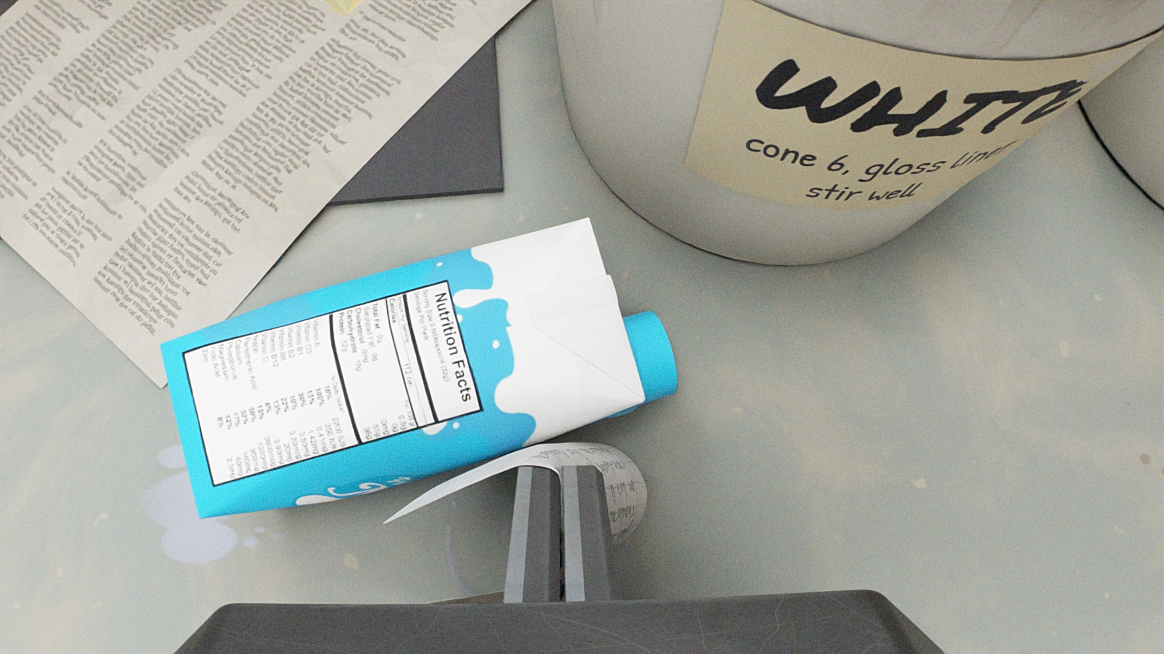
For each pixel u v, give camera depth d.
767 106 0.169
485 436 0.201
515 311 0.196
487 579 0.238
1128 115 0.271
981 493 0.247
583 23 0.199
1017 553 0.241
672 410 0.256
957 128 0.164
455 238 0.276
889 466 0.250
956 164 0.188
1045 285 0.272
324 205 0.275
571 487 0.142
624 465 0.208
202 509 0.189
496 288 0.198
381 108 0.288
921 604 0.236
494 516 0.244
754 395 0.258
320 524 0.243
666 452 0.251
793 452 0.251
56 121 0.287
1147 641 0.231
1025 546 0.241
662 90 0.189
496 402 0.194
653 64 0.182
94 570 0.237
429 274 0.206
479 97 0.291
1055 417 0.256
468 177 0.279
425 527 0.243
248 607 0.088
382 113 0.288
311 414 0.188
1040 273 0.274
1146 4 0.121
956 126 0.163
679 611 0.088
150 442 0.251
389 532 0.242
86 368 0.259
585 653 0.082
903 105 0.155
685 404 0.257
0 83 0.294
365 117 0.287
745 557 0.240
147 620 0.232
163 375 0.257
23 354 0.260
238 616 0.087
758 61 0.155
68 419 0.253
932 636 0.232
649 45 0.176
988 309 0.269
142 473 0.247
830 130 0.171
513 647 0.082
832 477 0.249
